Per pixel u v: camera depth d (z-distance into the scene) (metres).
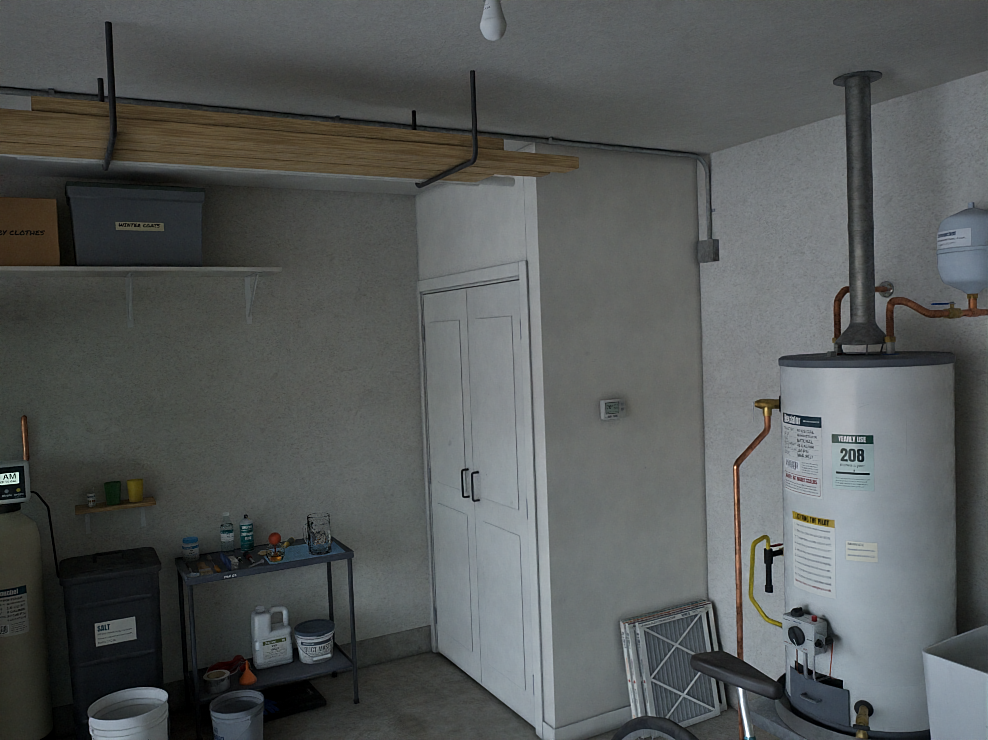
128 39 2.062
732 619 3.743
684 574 3.799
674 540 3.765
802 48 2.326
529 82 2.555
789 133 3.304
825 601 2.527
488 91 2.634
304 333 4.218
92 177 3.702
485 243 3.787
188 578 3.563
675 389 3.749
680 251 3.748
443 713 3.823
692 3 1.974
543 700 3.537
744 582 3.663
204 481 3.992
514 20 2.042
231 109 2.686
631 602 3.650
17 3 1.817
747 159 3.512
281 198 4.147
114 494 3.694
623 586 3.627
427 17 2.001
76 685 3.376
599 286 3.531
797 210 3.290
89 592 3.382
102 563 3.542
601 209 3.528
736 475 2.738
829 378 2.477
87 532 3.740
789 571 2.681
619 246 3.579
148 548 3.804
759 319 3.502
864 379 2.419
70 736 3.714
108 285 3.768
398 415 4.480
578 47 2.255
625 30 2.139
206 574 3.629
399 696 4.023
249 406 4.090
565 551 3.472
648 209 3.653
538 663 3.533
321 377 4.267
